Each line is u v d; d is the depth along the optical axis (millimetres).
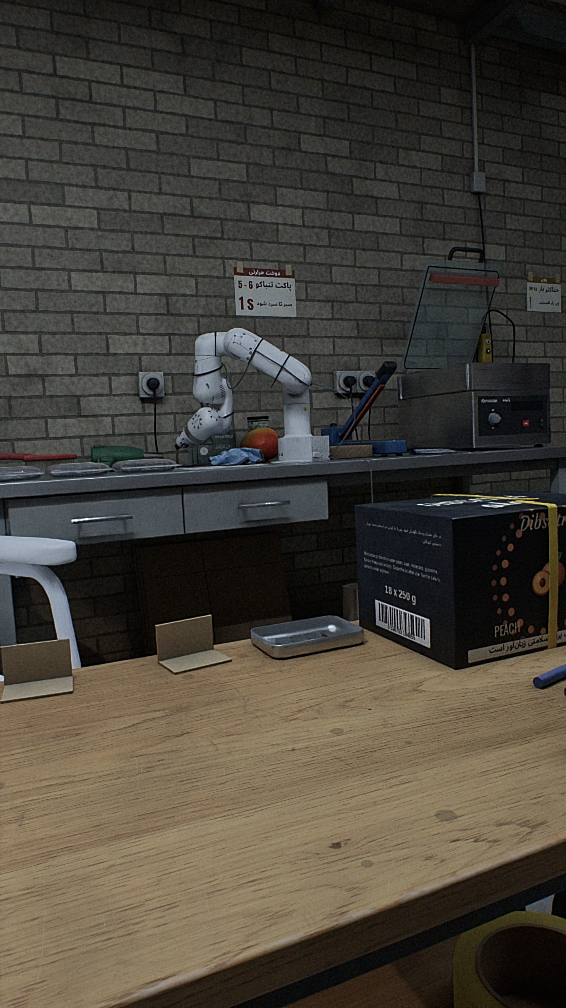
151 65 2245
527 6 2668
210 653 791
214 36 2322
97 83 2181
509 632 727
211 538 2453
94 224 2211
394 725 575
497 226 2867
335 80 2518
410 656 753
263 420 2373
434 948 920
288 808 453
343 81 2531
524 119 2886
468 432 2230
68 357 2209
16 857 411
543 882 441
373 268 2640
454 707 607
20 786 500
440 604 716
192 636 791
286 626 853
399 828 423
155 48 2246
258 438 2211
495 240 2868
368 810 446
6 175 2094
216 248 2382
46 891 377
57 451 2217
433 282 2369
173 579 2345
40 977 314
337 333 2598
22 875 393
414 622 764
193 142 2321
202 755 537
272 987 329
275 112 2432
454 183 2764
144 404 2321
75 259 2195
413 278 2717
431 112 2696
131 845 419
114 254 2243
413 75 2650
